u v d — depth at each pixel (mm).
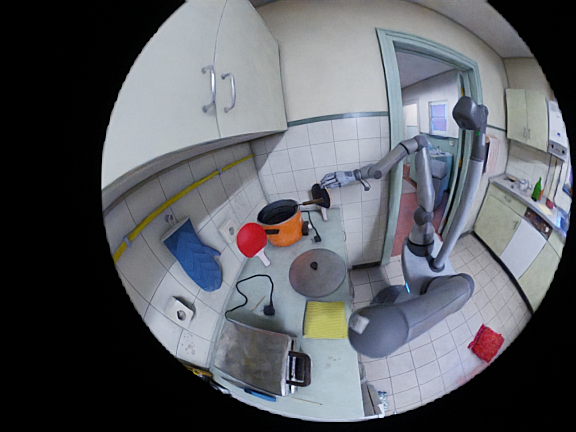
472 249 1103
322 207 836
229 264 448
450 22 333
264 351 148
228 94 238
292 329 290
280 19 424
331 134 793
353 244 1174
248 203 718
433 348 368
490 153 768
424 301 159
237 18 137
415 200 2411
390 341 91
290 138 788
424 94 2488
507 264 545
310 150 826
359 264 1317
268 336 197
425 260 539
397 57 1474
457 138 1901
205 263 287
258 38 302
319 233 765
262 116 440
